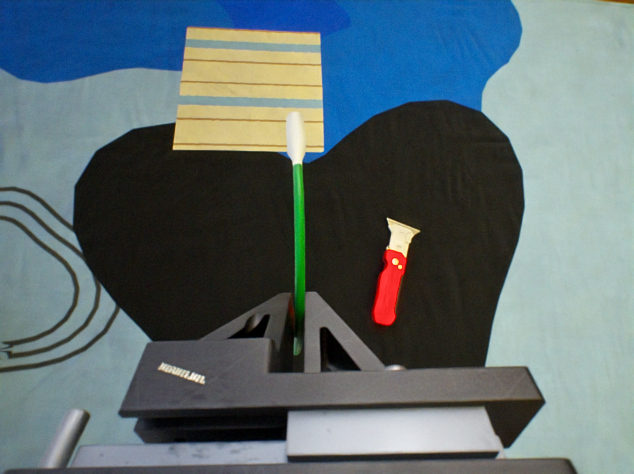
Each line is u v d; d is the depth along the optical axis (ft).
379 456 0.214
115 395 1.647
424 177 2.052
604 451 1.734
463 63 2.284
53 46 2.105
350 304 1.833
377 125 2.120
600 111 2.262
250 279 1.830
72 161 1.928
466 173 2.078
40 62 2.071
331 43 2.252
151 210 1.888
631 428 1.771
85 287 1.762
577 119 2.233
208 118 2.050
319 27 2.278
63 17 2.162
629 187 2.131
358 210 1.971
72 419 0.245
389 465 0.199
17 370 1.646
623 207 2.093
